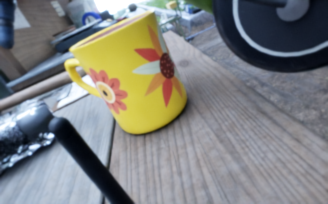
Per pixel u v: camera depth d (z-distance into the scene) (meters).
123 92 0.179
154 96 0.185
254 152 0.138
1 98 0.770
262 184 0.118
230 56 2.324
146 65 0.174
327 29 0.116
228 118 0.178
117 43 0.159
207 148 0.158
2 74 0.816
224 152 0.148
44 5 1.234
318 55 0.128
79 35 0.813
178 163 0.157
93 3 1.727
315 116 1.158
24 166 0.253
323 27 0.116
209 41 3.098
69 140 0.077
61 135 0.075
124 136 0.220
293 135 0.137
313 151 0.122
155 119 0.194
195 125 0.188
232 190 0.122
